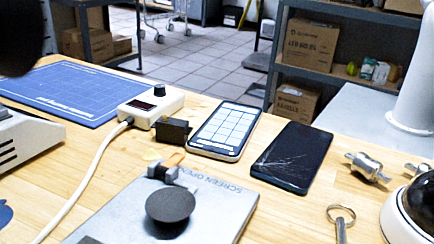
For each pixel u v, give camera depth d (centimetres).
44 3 69.1
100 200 33.1
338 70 196.8
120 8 518.1
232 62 344.4
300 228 33.0
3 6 10.2
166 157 40.9
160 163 34.9
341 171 42.8
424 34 71.5
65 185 34.3
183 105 53.2
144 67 300.9
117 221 28.7
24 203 31.5
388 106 92.4
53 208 31.4
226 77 303.4
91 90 53.9
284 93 205.3
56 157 38.2
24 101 48.0
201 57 346.9
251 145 45.8
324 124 77.5
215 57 352.7
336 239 32.3
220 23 506.9
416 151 71.3
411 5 158.7
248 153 43.9
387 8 162.0
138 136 44.3
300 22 182.6
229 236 28.7
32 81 54.3
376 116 85.2
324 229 33.3
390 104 93.9
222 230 29.2
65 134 40.1
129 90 55.7
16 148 34.4
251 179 39.0
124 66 297.1
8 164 34.0
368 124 80.4
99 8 278.0
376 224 34.8
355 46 202.5
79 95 51.8
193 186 33.4
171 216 28.0
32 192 32.9
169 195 30.3
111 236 27.2
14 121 33.7
